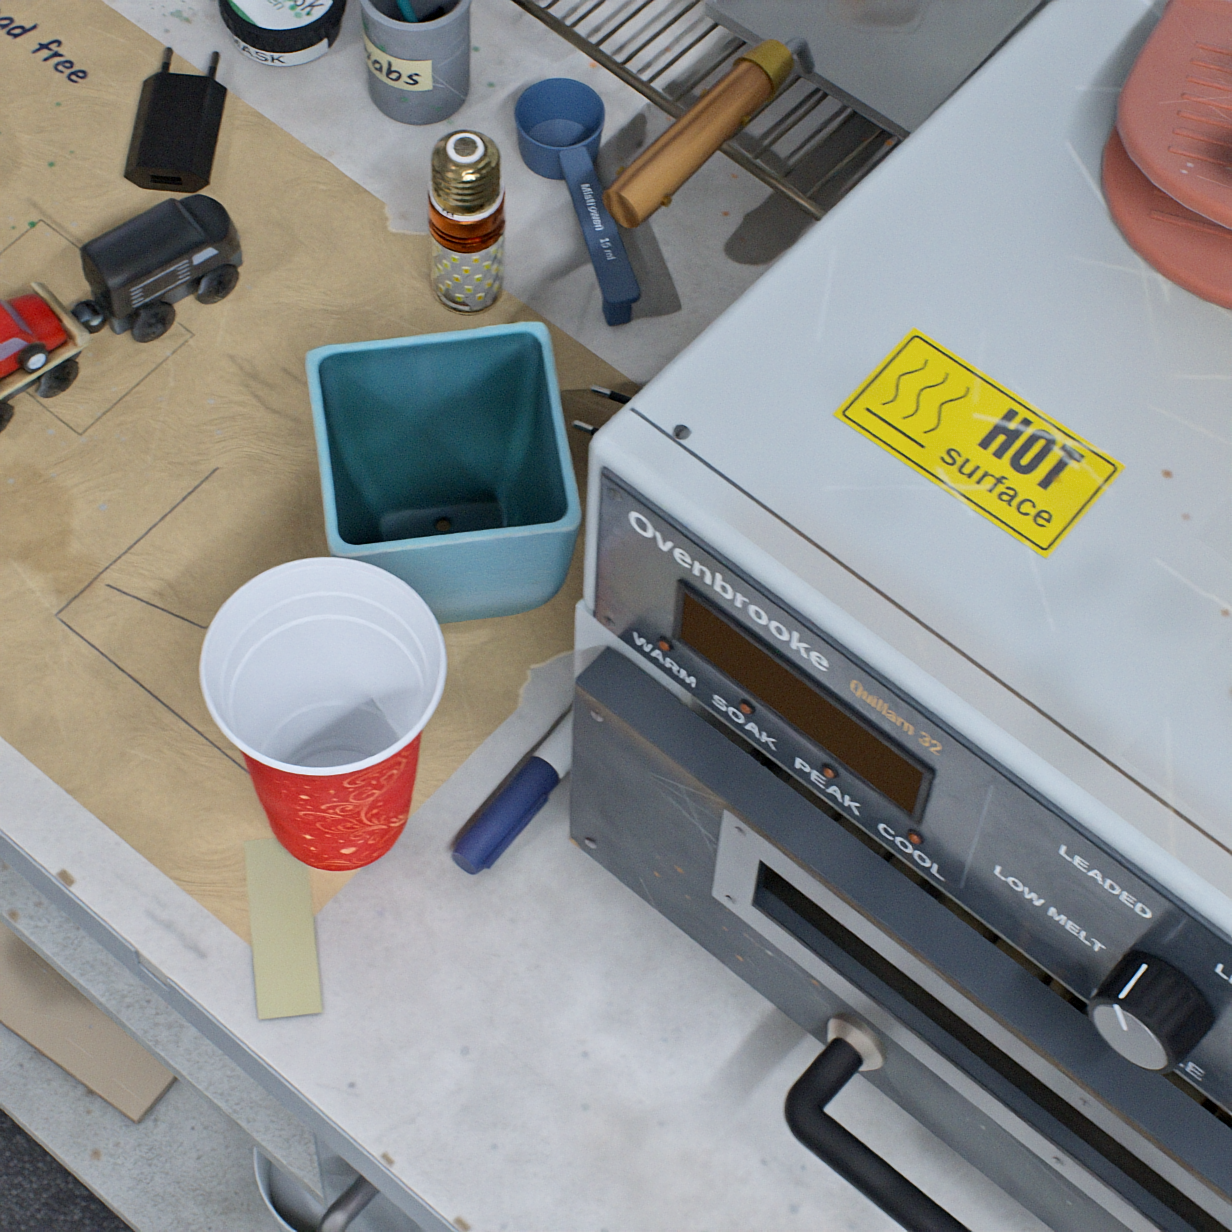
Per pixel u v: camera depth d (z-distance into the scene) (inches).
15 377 43.83
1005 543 32.53
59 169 47.03
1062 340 33.93
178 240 44.27
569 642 42.96
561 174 47.06
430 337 41.32
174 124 46.82
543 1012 40.16
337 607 39.15
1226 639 32.01
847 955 36.57
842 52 46.88
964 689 31.59
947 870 33.87
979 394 33.50
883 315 34.02
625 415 33.23
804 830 35.04
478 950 40.58
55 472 44.18
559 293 46.19
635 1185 38.98
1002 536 32.57
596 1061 39.83
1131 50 36.14
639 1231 38.67
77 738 41.95
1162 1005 31.39
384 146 47.53
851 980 36.32
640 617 34.99
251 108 47.70
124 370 45.14
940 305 34.12
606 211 45.86
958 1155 39.33
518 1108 39.46
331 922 40.72
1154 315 34.15
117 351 45.30
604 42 46.99
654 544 33.42
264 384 45.10
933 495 32.81
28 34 48.38
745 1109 39.56
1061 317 34.09
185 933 40.57
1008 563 32.40
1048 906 32.72
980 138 35.37
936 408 33.38
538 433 42.47
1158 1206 35.08
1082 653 31.86
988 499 32.80
